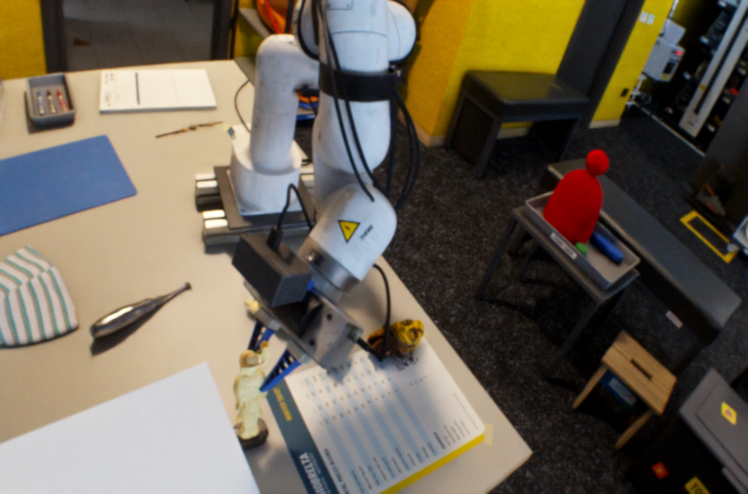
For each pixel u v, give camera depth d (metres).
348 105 0.477
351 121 0.479
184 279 0.755
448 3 2.607
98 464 0.396
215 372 0.651
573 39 3.202
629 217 1.941
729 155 3.598
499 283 2.191
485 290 2.128
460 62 2.693
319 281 0.509
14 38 2.116
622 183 3.498
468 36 2.601
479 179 2.858
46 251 0.704
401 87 3.082
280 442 0.604
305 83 0.764
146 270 0.744
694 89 5.078
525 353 1.907
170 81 1.192
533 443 1.593
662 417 1.830
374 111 0.492
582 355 1.985
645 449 1.504
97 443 0.404
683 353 2.184
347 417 0.660
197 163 0.987
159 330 0.671
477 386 0.762
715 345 2.311
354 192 0.513
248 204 0.850
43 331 0.594
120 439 0.417
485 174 2.927
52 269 0.646
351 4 0.470
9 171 0.801
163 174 0.930
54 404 0.538
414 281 2.045
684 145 4.925
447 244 2.298
